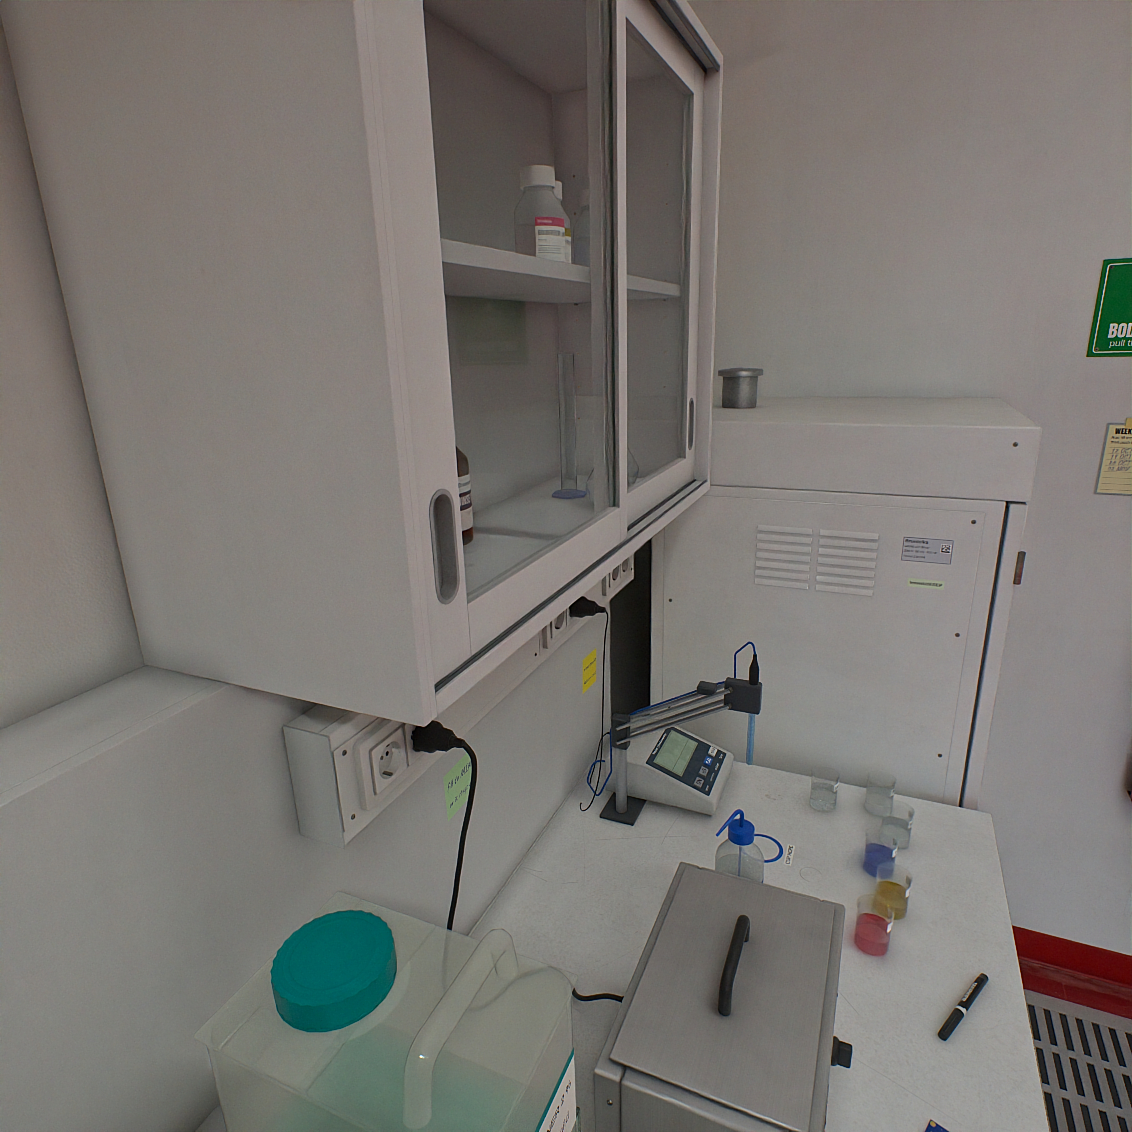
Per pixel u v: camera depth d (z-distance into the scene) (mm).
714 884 897
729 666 1564
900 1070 908
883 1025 967
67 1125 559
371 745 748
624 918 1157
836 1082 895
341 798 726
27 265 583
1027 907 2087
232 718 667
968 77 1614
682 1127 653
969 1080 893
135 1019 604
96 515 654
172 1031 640
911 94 1664
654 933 833
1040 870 2042
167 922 624
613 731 1352
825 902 871
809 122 1761
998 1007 988
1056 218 1621
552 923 1152
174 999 638
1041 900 2065
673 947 806
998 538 1283
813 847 1304
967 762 1428
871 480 1342
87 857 553
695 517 1500
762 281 1905
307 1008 488
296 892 768
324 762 713
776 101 1777
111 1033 585
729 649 1553
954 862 1258
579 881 1239
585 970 1064
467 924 1127
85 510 644
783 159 1806
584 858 1293
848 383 1890
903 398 1777
